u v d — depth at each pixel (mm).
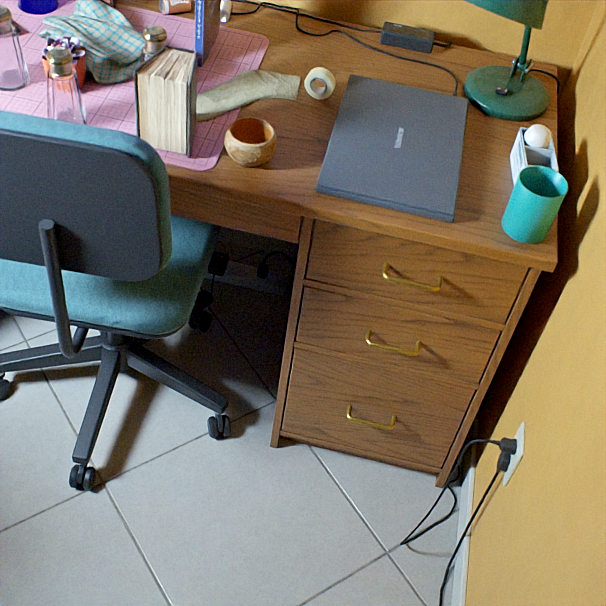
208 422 1927
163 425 1954
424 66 1699
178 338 2128
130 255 1342
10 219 1319
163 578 1714
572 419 1223
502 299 1462
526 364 1602
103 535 1760
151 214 1271
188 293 1605
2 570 1688
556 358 1391
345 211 1381
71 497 1809
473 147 1536
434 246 1406
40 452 1872
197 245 1688
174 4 1697
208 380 2053
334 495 1883
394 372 1663
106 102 1499
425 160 1459
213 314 2194
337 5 1809
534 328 1603
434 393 1684
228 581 1725
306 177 1427
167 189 1267
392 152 1463
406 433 1800
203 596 1699
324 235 1439
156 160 1226
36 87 1505
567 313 1385
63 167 1226
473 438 1926
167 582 1709
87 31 1607
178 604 1682
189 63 1351
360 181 1402
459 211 1413
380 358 1641
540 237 1371
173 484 1857
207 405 1898
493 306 1478
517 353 1706
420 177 1426
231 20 1732
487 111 1604
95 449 1892
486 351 1565
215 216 1459
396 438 1821
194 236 1704
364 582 1756
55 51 1363
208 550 1764
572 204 1521
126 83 1543
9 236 1348
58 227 1318
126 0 1738
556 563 1147
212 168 1415
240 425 1978
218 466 1899
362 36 1748
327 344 1643
